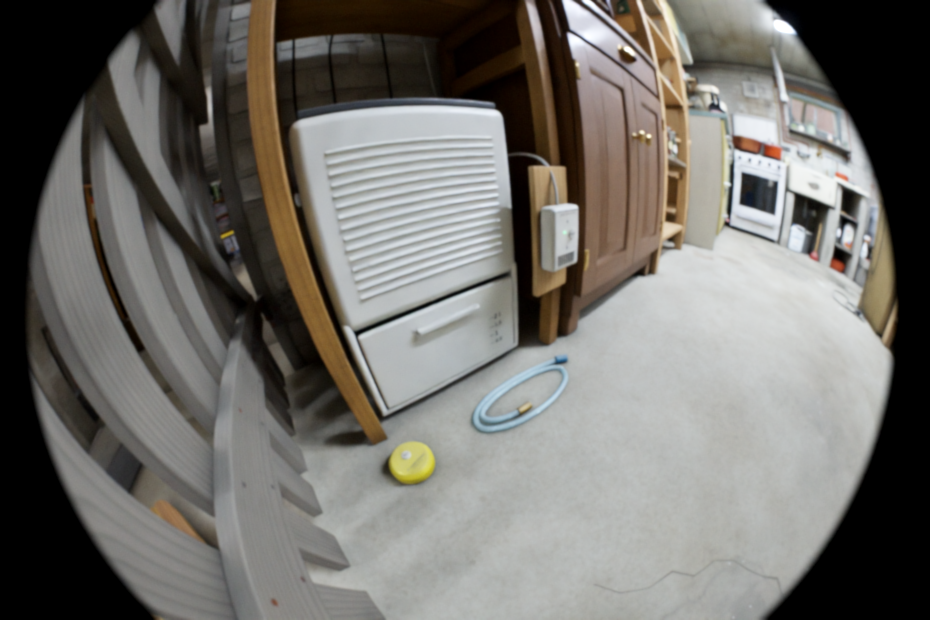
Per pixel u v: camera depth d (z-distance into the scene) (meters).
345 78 0.403
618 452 0.324
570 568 0.190
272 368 0.488
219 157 0.325
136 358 0.072
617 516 0.235
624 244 0.604
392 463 0.341
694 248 1.129
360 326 0.351
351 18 0.260
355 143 0.253
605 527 0.227
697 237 1.144
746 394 0.310
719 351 0.440
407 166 0.301
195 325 0.183
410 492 0.322
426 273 0.377
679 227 0.991
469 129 0.323
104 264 0.614
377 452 0.390
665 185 0.689
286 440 0.316
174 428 0.087
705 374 0.399
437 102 0.289
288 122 0.385
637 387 0.429
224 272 0.296
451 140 0.317
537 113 0.361
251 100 0.144
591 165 0.407
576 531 0.234
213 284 0.274
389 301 0.360
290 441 0.332
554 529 0.245
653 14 0.442
